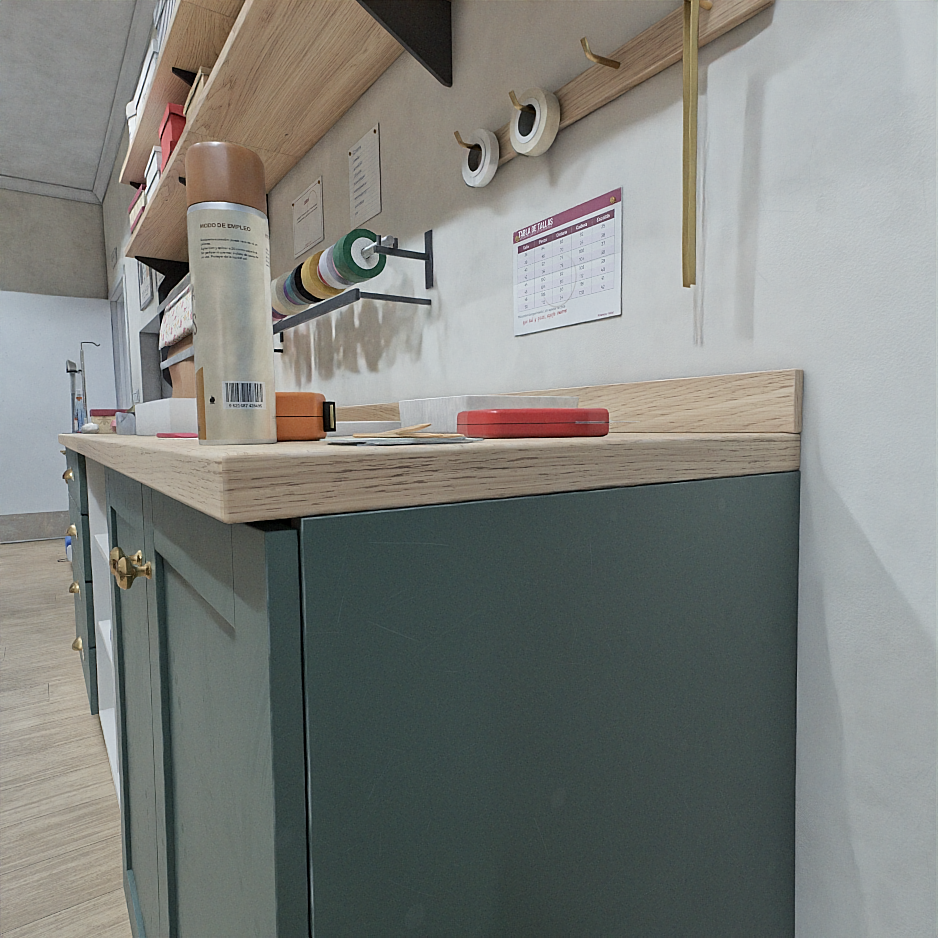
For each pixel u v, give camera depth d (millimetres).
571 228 843
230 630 438
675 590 515
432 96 1113
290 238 1746
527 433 550
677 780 529
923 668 536
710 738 551
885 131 539
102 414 2332
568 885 465
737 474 554
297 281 1372
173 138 1813
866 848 582
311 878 355
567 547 447
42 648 2715
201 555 468
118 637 1075
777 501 589
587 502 456
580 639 459
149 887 900
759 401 623
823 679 604
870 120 548
